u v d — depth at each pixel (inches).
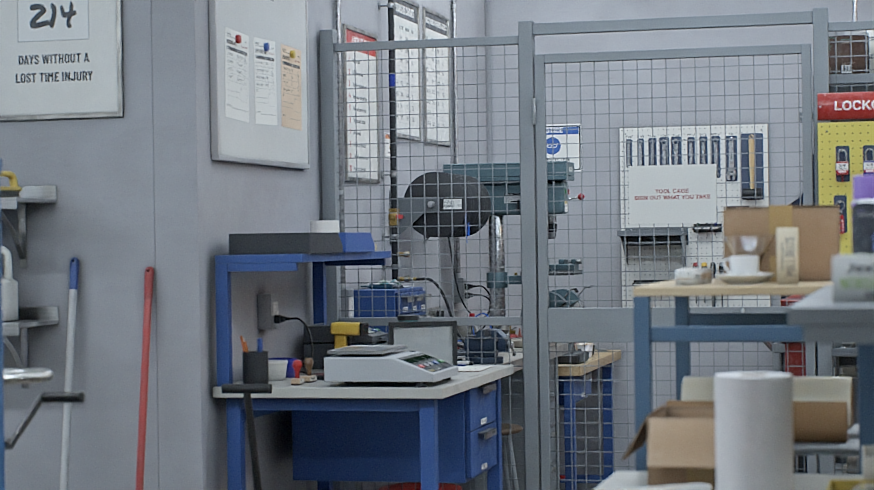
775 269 158.88
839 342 101.45
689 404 154.61
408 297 285.52
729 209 159.71
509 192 337.66
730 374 123.80
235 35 238.88
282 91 256.16
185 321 228.41
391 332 244.92
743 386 120.92
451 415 244.53
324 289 267.49
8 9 233.49
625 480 142.49
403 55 318.83
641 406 149.04
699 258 369.69
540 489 267.02
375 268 272.75
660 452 133.86
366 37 297.66
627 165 372.55
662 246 371.42
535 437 266.27
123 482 230.52
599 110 374.95
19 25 233.15
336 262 267.16
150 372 229.56
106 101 230.44
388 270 308.75
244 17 242.25
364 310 273.20
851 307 101.22
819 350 256.70
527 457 266.57
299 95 263.15
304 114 265.27
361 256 251.87
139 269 229.80
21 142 233.43
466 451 244.57
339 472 248.24
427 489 225.56
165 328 229.04
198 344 228.03
